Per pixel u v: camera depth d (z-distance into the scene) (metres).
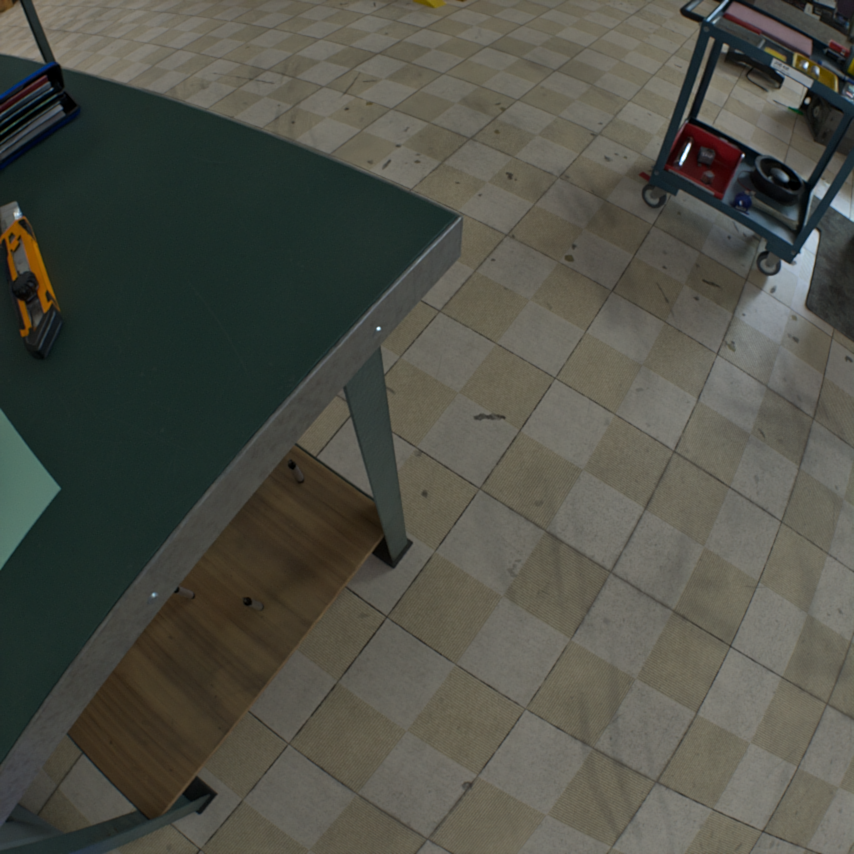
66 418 0.268
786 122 1.774
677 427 1.149
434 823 0.798
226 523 0.281
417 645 0.952
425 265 0.326
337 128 1.617
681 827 0.768
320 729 0.878
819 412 1.167
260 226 0.329
